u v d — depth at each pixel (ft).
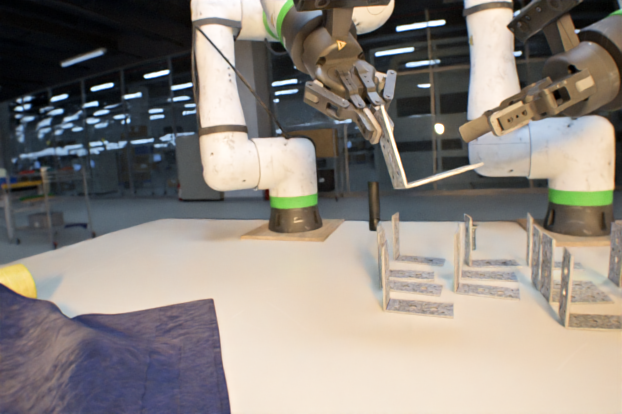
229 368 1.175
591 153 2.125
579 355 1.021
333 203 19.709
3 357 1.197
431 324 1.370
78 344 1.077
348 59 1.459
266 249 2.637
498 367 1.043
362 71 1.391
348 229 3.103
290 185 2.955
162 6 19.212
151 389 1.035
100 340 1.116
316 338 1.340
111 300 1.816
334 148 20.173
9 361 1.177
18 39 21.357
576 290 1.476
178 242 3.042
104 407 0.927
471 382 0.991
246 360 1.220
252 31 2.998
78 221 19.200
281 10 1.583
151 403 0.978
